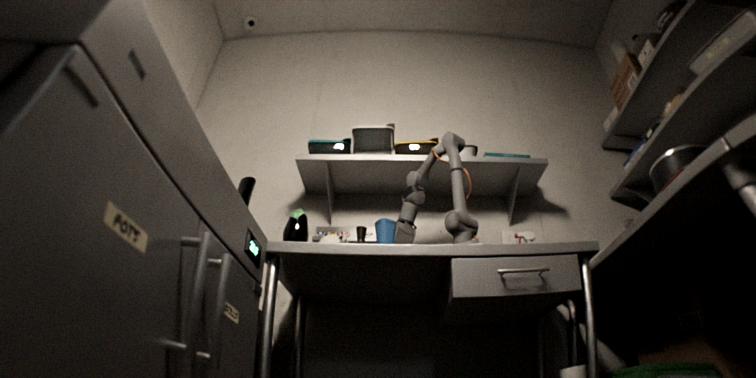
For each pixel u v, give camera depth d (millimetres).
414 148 1907
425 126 2234
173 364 586
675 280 1644
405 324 1702
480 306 1310
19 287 304
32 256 316
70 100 362
